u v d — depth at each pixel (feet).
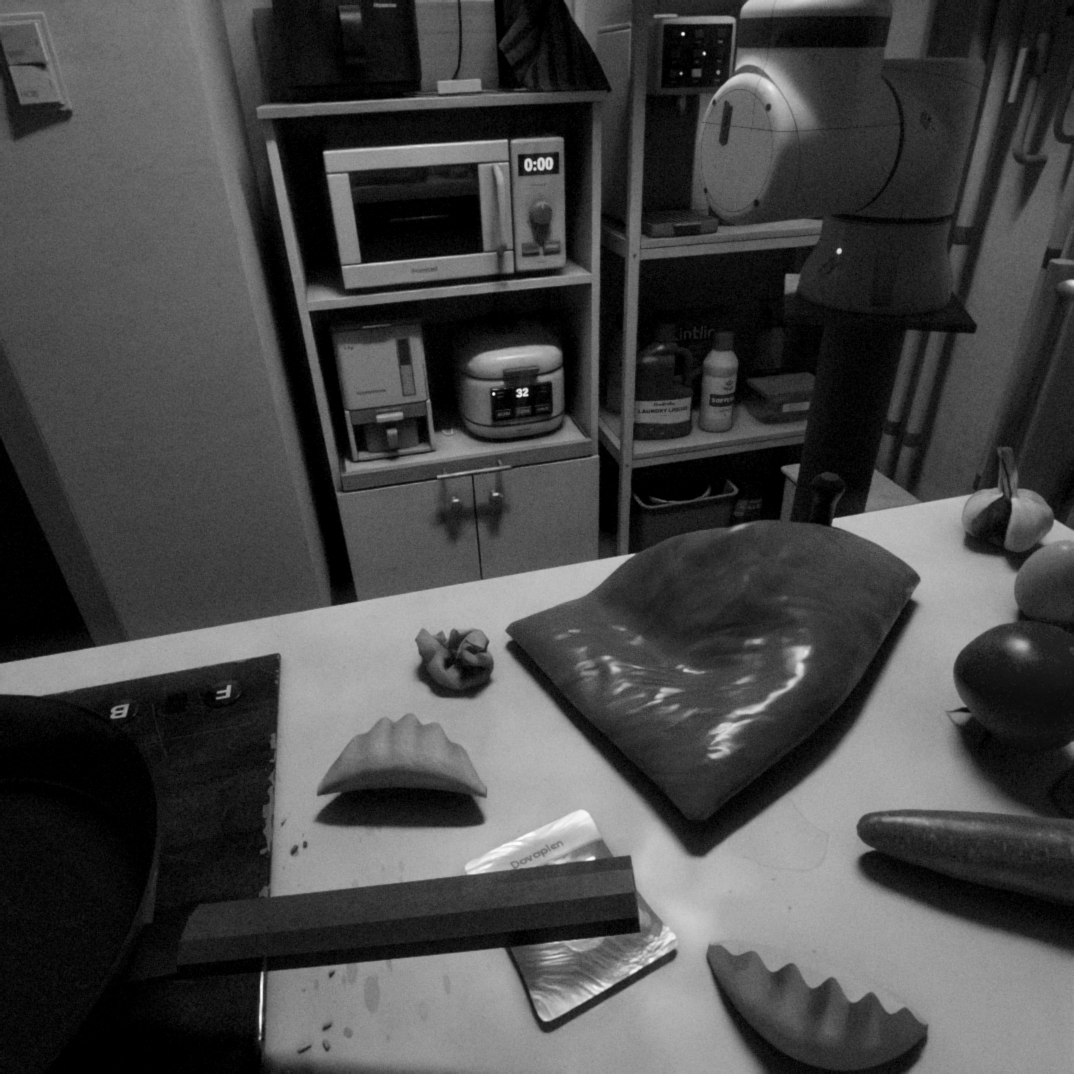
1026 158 4.335
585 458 5.753
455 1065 0.848
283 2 4.099
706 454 6.068
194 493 4.508
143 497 4.439
